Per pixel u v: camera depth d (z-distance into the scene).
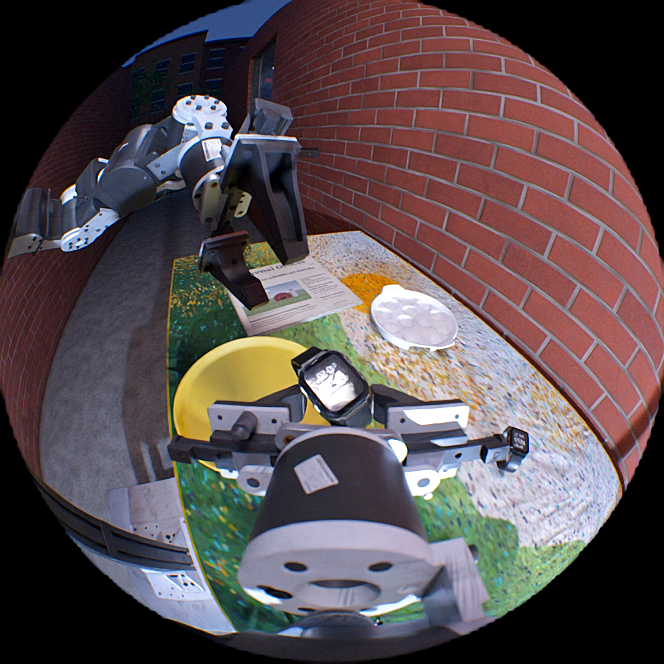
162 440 1.008
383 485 0.066
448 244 0.721
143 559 0.210
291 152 0.139
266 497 0.070
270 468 0.097
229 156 0.129
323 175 1.276
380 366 0.486
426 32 0.388
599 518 0.167
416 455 0.109
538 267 0.484
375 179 0.924
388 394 0.167
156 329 1.581
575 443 0.337
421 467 0.095
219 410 0.119
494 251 0.586
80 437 0.881
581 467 0.292
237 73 2.515
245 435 0.107
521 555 0.201
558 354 0.477
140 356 1.382
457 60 0.396
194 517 0.253
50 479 0.573
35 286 1.023
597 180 0.263
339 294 0.648
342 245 0.915
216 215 0.213
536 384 0.460
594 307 0.369
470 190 0.588
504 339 0.572
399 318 0.578
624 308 0.291
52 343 1.238
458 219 0.658
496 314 0.631
